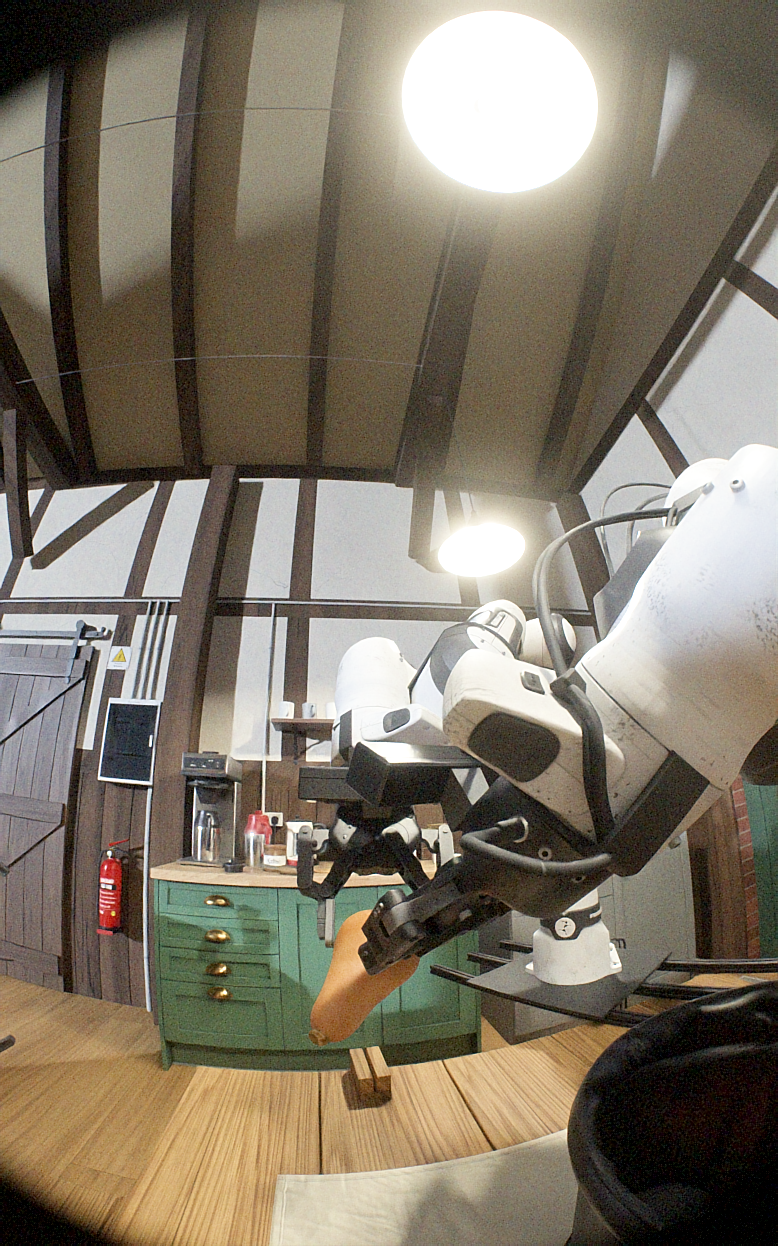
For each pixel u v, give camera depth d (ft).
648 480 7.692
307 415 8.922
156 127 4.005
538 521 10.417
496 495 10.601
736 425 5.160
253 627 8.094
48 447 7.705
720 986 1.231
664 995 1.410
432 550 9.475
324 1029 0.632
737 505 0.366
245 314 7.433
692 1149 0.291
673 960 1.711
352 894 4.679
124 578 8.167
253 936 4.299
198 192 5.314
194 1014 3.704
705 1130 0.305
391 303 7.587
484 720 0.469
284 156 5.036
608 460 9.035
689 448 6.378
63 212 4.725
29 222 4.681
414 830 1.129
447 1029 3.979
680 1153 0.294
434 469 8.114
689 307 5.457
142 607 7.934
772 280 3.508
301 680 7.760
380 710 1.351
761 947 4.199
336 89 3.849
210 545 8.095
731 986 1.188
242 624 8.090
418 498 8.301
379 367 8.616
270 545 8.971
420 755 0.725
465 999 4.186
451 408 9.052
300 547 9.032
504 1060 1.229
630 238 6.219
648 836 0.388
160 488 9.324
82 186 4.518
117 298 6.586
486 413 9.528
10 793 5.812
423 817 6.982
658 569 0.460
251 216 5.907
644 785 0.406
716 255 4.357
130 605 7.914
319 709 7.581
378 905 0.568
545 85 0.998
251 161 5.017
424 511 8.413
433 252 6.796
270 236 6.284
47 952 4.757
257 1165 0.632
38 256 5.332
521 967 2.146
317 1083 1.136
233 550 8.800
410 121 1.249
